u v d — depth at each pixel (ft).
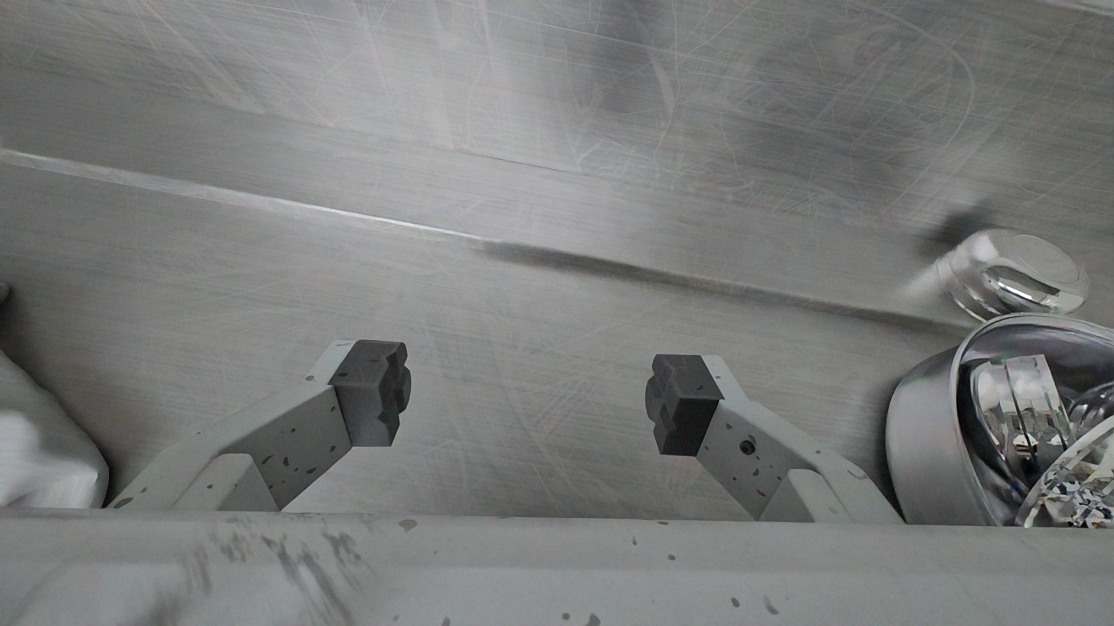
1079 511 0.446
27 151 0.838
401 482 0.629
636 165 0.963
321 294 0.787
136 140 0.890
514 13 0.728
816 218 1.023
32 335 0.681
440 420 0.686
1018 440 0.586
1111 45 0.651
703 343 0.831
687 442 0.282
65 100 0.930
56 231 0.791
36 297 0.717
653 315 0.854
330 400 0.246
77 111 0.916
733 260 0.912
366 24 0.778
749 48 0.724
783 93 0.781
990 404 0.615
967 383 0.653
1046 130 0.773
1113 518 0.425
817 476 0.206
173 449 0.193
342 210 0.856
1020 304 0.825
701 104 0.820
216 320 0.733
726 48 0.729
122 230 0.810
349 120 0.966
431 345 0.757
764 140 0.867
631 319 0.842
